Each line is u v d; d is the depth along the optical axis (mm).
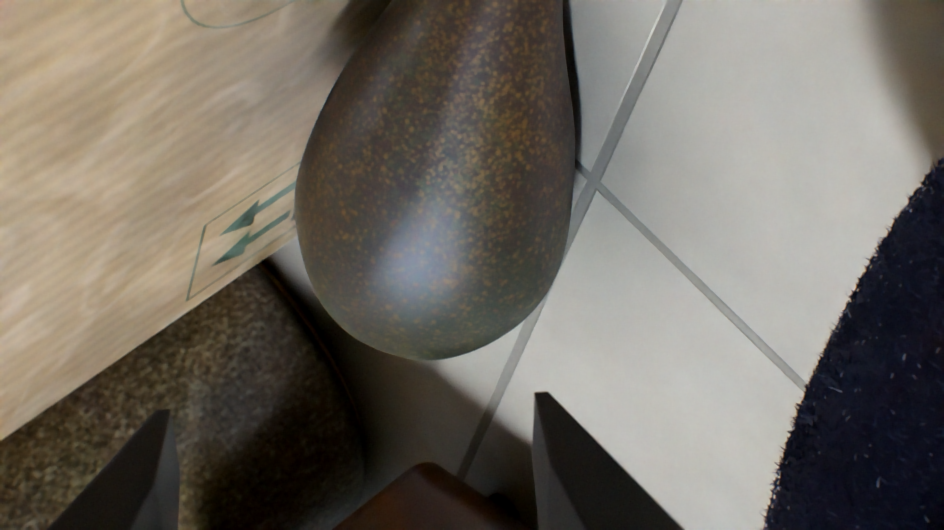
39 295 439
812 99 364
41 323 456
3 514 554
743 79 376
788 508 228
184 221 473
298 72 446
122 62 367
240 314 598
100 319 487
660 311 450
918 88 340
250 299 601
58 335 473
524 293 418
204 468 584
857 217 374
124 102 384
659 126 407
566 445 179
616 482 172
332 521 640
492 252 405
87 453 567
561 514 174
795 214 388
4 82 337
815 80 360
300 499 613
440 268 404
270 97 446
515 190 401
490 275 408
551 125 402
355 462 626
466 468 590
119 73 370
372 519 551
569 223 428
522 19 387
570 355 497
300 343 604
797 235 392
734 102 383
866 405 216
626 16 394
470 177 396
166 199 450
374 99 398
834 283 391
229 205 489
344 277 411
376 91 398
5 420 497
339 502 632
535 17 388
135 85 381
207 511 587
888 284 232
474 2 385
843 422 219
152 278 491
